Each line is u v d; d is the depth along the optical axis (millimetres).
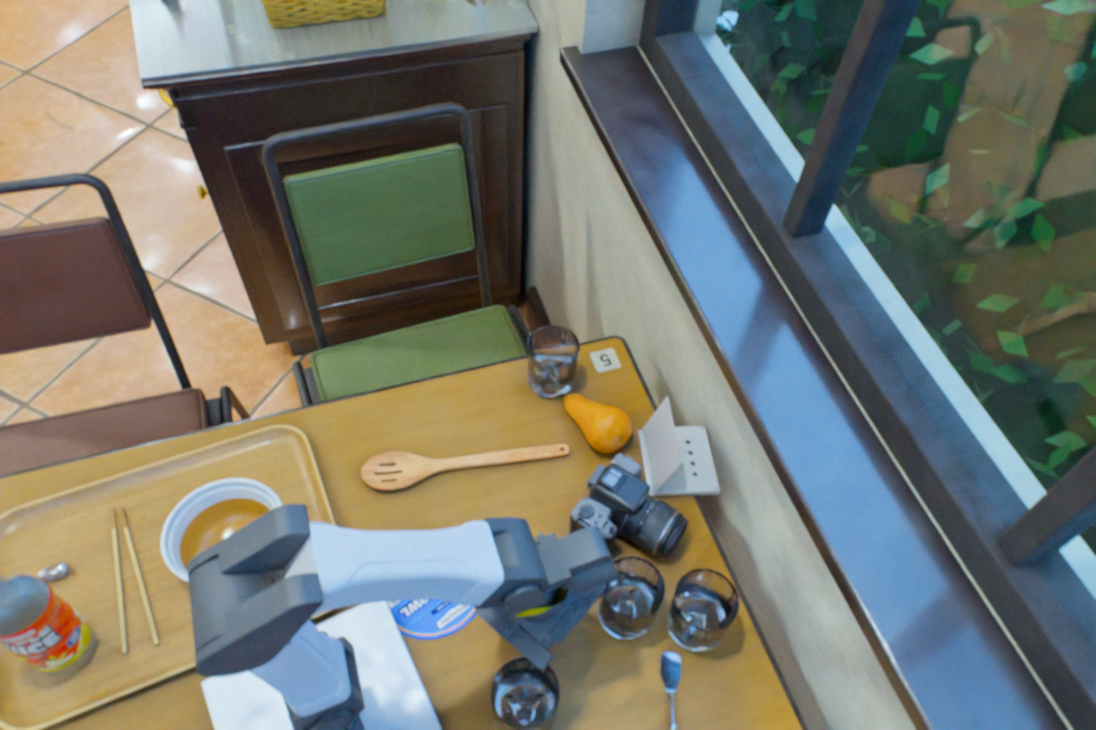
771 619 1283
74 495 1237
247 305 2371
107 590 1170
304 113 1706
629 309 1575
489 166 1941
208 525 1209
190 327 2320
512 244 2171
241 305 2370
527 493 1278
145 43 1614
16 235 1417
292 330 2175
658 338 1463
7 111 2760
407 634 1152
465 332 1758
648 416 1364
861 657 1052
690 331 1320
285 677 862
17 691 1098
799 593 1171
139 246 2473
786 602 1218
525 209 2182
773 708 1121
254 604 716
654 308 1448
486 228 2090
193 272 2429
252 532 747
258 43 1633
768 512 1203
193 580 759
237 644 717
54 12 3053
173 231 2512
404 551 787
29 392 2186
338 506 1254
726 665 1149
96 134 2724
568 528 1249
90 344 2276
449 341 1745
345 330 2259
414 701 1088
